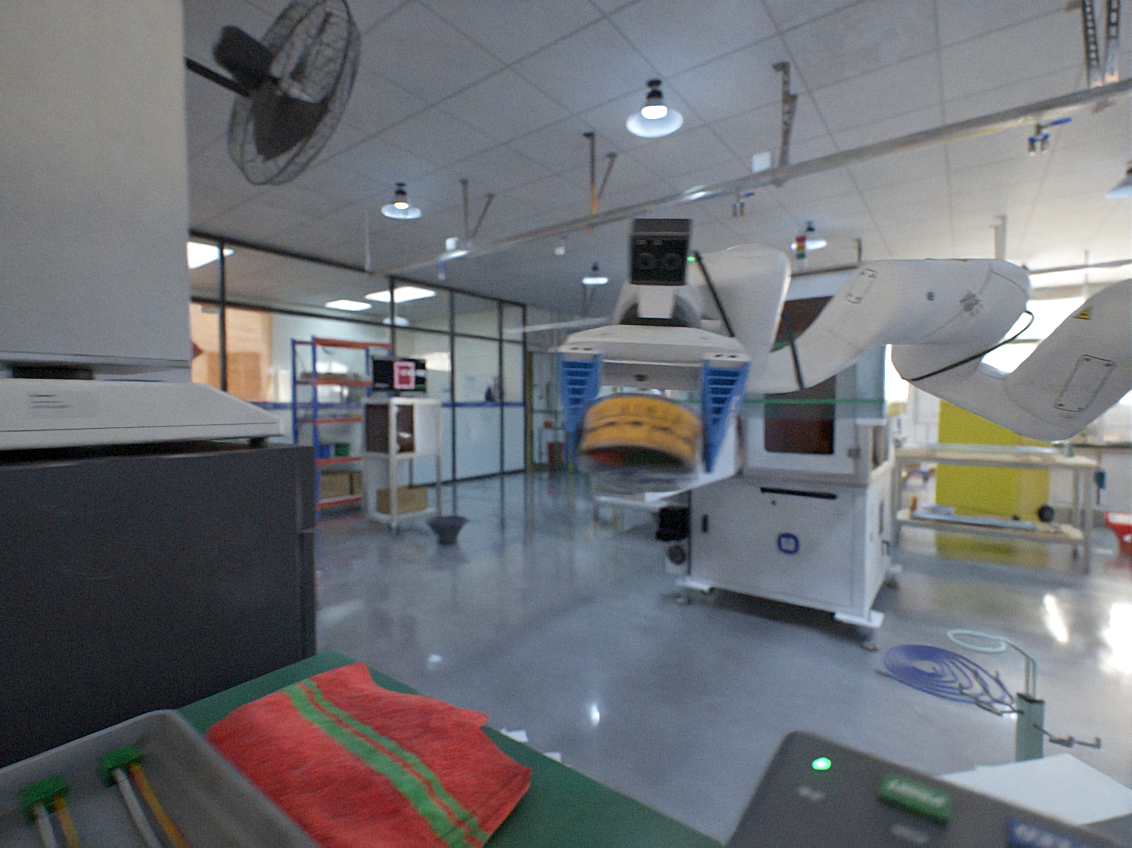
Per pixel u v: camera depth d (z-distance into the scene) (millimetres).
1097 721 2098
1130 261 4605
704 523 3238
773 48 2707
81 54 1183
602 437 277
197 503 580
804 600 2944
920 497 7004
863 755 250
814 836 203
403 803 372
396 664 2569
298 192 4543
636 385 401
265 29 2560
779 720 2110
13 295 1106
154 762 450
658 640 2821
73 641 501
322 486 6116
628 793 1718
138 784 424
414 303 9638
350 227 5453
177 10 1324
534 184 4388
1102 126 3483
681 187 4457
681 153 3847
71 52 1170
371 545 4713
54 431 510
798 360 515
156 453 586
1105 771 1815
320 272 7331
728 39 2639
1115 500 5513
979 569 3999
